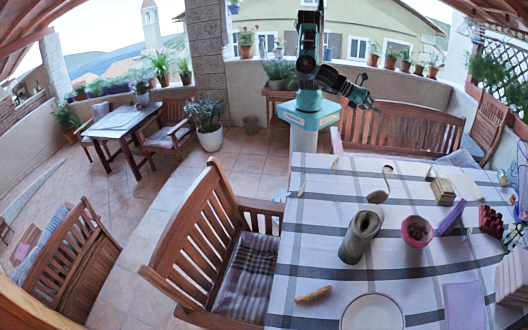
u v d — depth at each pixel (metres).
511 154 1.040
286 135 2.725
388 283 0.508
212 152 2.475
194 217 0.688
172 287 0.523
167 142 2.319
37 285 0.596
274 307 0.491
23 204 1.975
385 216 0.711
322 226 0.702
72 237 0.993
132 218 2.030
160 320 1.012
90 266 1.136
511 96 0.972
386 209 0.737
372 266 0.563
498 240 0.505
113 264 1.399
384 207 0.746
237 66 2.433
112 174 2.653
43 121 2.899
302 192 0.831
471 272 0.452
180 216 0.622
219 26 2.131
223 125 2.973
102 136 2.056
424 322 0.381
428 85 2.069
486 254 0.481
